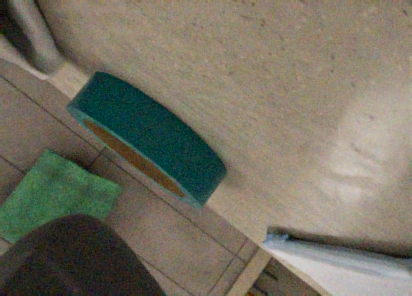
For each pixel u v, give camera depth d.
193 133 0.248
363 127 0.127
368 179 0.155
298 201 0.236
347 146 0.144
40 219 1.479
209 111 0.202
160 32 0.161
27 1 0.214
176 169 0.246
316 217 0.240
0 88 1.544
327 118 0.136
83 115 0.260
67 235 0.075
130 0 0.154
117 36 0.194
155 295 0.088
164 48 0.171
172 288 1.684
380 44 0.093
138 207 1.658
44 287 0.063
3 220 1.448
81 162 1.608
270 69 0.133
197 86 0.184
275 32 0.114
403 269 0.187
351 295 0.305
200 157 0.253
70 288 0.068
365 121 0.124
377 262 0.207
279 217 0.299
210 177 0.264
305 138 0.160
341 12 0.093
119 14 0.171
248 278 1.752
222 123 0.205
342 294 0.321
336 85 0.117
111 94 0.249
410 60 0.092
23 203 1.462
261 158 0.213
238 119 0.187
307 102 0.136
